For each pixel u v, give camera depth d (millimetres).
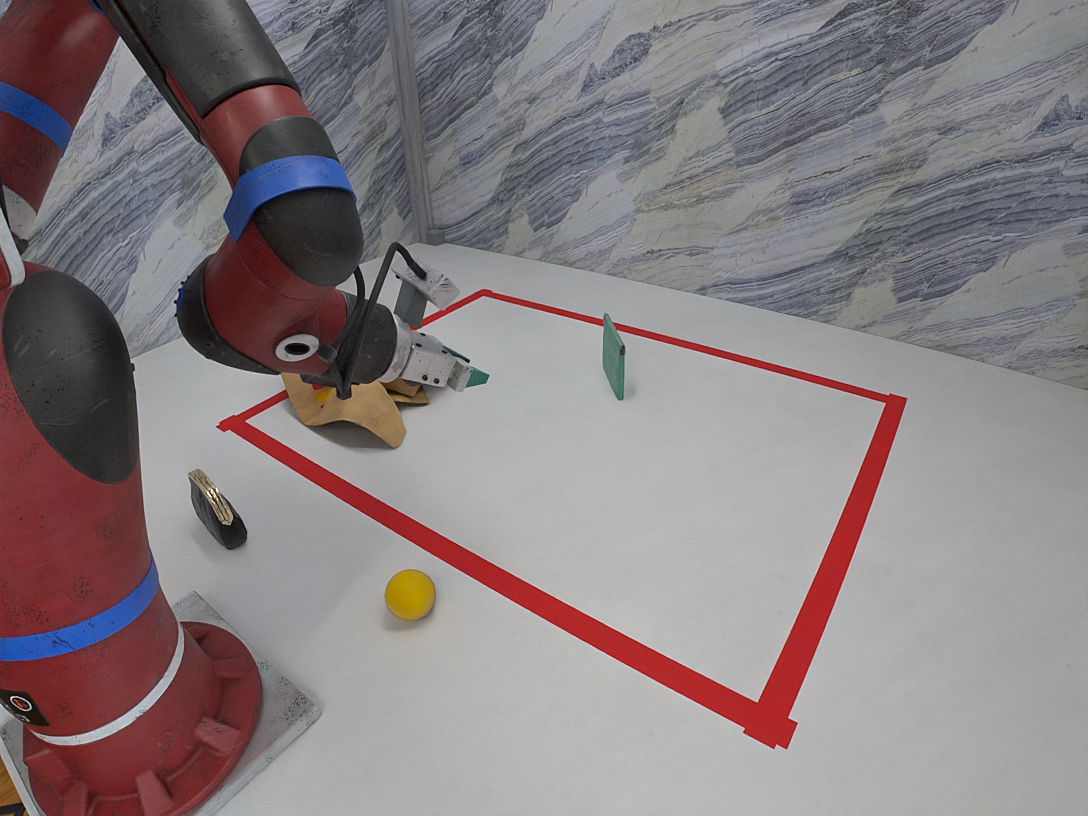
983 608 556
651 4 1029
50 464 310
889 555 626
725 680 513
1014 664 498
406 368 569
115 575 350
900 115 889
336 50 1264
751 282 1184
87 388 327
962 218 905
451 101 1398
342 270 403
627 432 843
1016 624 535
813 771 438
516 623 576
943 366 976
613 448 812
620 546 658
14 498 300
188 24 335
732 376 967
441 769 454
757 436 824
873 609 567
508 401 923
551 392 942
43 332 316
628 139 1189
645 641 553
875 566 614
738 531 670
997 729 448
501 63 1270
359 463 801
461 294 1307
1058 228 825
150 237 1073
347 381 532
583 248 1384
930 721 462
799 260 1105
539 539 672
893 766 434
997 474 730
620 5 1062
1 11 750
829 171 997
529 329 1141
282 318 432
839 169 986
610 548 657
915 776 425
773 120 1011
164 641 408
